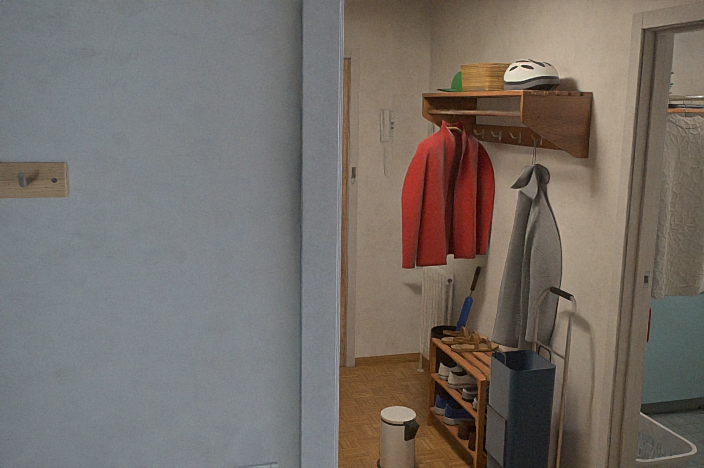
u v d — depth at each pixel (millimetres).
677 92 4414
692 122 2931
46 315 1049
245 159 1089
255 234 1113
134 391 1104
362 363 4793
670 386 4026
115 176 1042
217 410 1146
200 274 1101
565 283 3144
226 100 1066
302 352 1155
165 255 1081
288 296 1146
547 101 2854
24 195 1000
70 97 1007
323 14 1071
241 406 1156
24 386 1058
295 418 1185
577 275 3052
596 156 2895
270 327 1146
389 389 4411
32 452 1078
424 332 4548
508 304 3352
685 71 4403
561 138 2900
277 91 1085
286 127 1098
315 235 1127
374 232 4668
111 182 1042
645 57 2605
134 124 1037
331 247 1137
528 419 2986
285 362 1164
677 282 3059
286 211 1121
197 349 1120
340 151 1172
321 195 1118
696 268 3034
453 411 3670
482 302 3947
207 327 1118
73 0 987
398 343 4854
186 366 1120
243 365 1145
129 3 1007
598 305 2915
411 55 4529
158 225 1071
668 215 2921
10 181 992
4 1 964
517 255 3316
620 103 2737
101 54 1008
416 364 4845
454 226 3714
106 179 1039
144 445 1123
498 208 3729
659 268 2931
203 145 1068
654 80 2615
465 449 3655
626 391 2830
